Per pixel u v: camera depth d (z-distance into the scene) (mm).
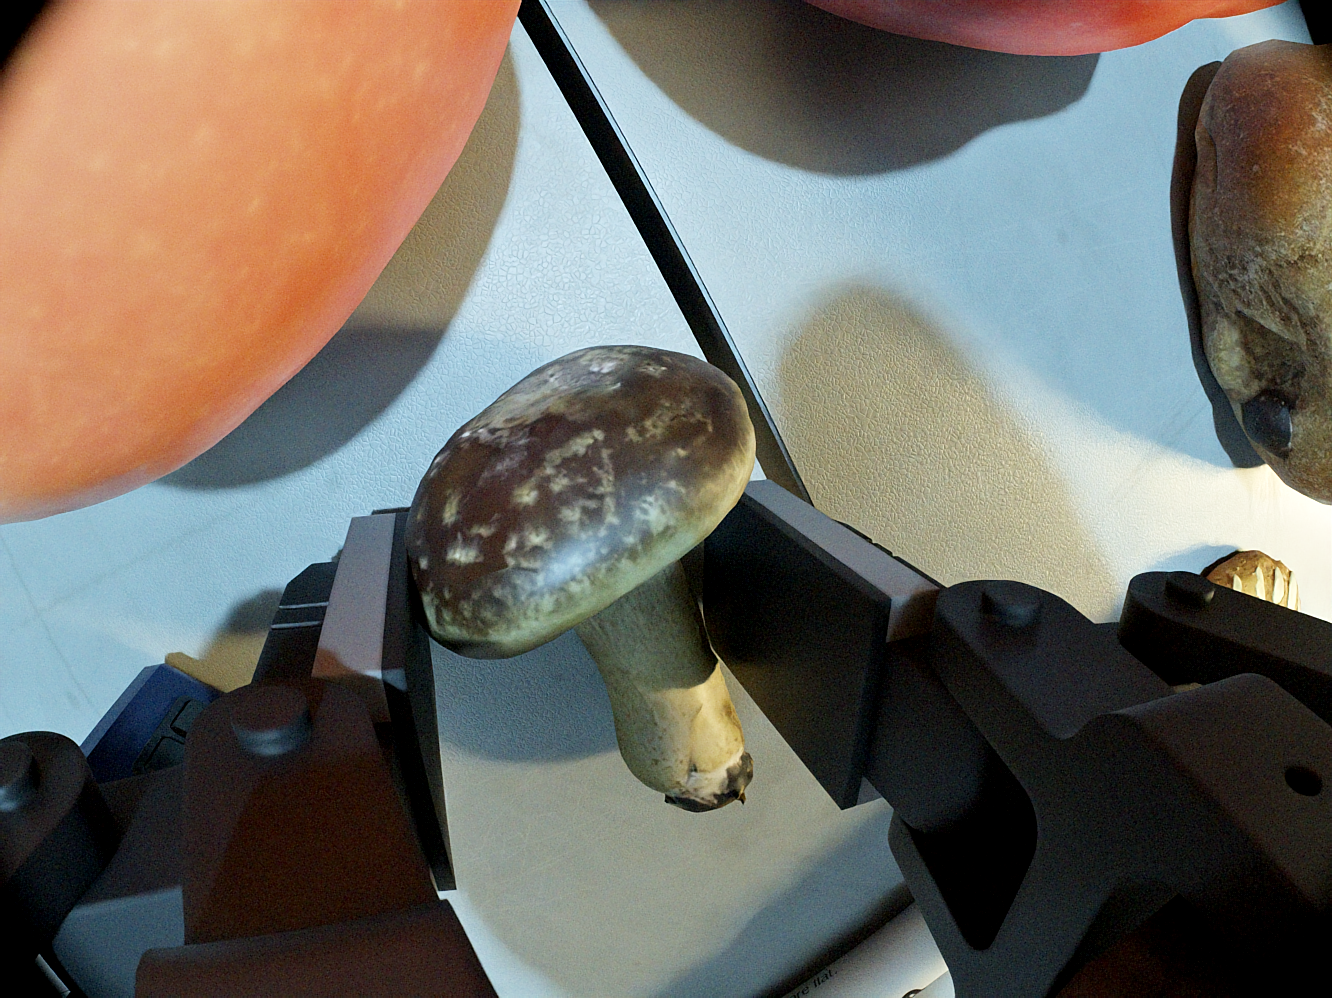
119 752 56
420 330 81
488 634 58
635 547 59
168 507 78
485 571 58
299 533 83
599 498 59
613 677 81
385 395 82
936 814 51
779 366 92
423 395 83
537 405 66
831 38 83
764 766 106
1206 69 98
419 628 67
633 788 102
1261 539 129
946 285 95
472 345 83
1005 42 53
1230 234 89
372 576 58
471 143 77
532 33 87
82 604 76
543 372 73
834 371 94
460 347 83
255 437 79
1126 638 52
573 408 63
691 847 107
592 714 97
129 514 76
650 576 62
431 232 79
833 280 91
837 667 61
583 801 100
